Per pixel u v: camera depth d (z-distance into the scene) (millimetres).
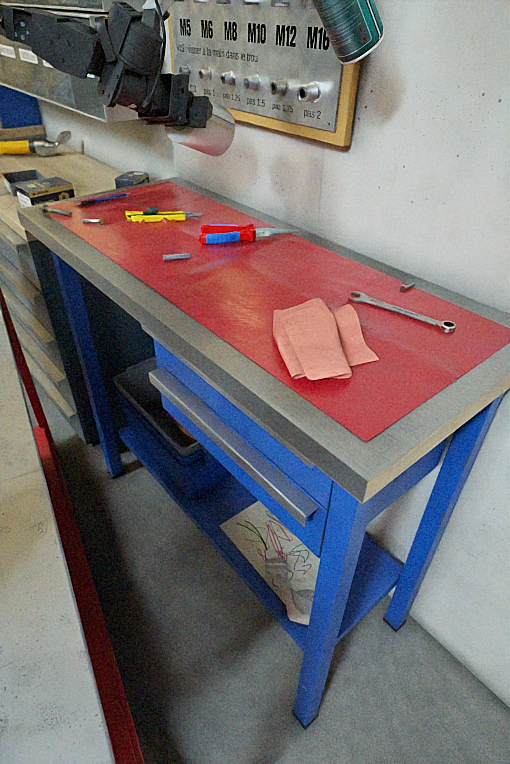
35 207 1108
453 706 1122
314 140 915
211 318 731
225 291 799
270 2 795
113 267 867
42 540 546
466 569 1052
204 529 1252
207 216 1073
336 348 623
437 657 1204
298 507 666
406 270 869
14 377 780
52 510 582
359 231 916
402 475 788
